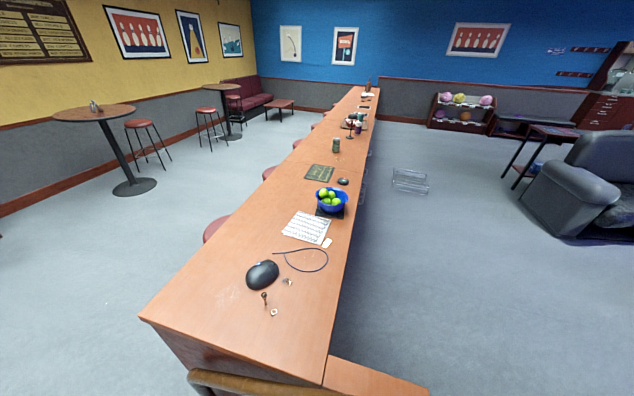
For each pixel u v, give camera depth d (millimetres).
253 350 629
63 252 2159
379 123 5252
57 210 2672
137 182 3139
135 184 3107
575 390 1158
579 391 1155
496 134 4639
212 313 711
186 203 2891
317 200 1151
